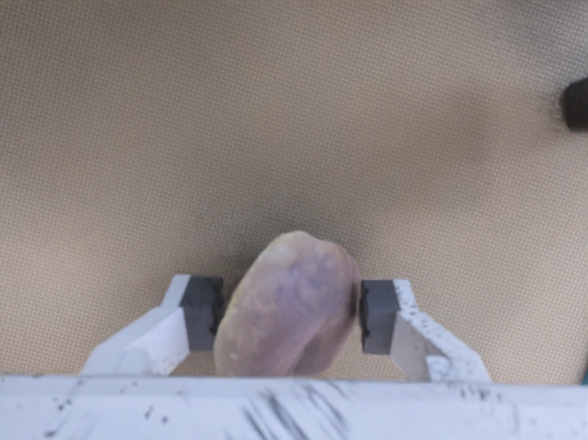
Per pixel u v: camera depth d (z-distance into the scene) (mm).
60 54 146
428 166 153
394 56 148
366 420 83
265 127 150
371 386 90
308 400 86
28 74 147
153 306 158
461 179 154
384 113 151
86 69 147
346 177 153
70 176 151
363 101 150
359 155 152
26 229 153
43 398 86
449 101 151
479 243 157
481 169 154
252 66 148
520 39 148
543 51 149
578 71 150
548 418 84
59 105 148
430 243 157
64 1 144
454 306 160
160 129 150
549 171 154
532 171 154
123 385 90
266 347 114
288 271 115
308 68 148
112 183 152
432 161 153
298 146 151
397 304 125
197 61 147
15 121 148
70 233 154
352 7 146
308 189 153
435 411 85
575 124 147
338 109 150
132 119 149
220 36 146
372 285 133
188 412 84
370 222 155
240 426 82
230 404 85
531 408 86
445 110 151
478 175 154
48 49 146
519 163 154
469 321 161
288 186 153
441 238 157
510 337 162
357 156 152
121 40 146
